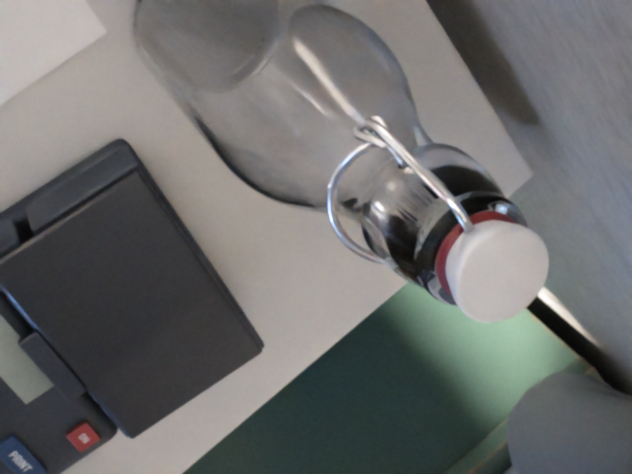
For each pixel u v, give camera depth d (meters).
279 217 0.512
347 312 0.553
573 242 0.705
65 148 0.456
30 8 0.425
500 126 0.539
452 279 0.236
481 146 0.540
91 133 0.458
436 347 1.028
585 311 0.858
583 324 0.914
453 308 1.052
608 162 0.506
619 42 0.386
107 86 0.452
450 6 0.543
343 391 1.060
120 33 0.444
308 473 1.009
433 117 0.521
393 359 1.051
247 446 1.086
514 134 0.626
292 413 1.082
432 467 0.926
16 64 0.432
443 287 0.247
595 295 0.773
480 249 0.232
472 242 0.233
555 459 0.118
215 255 0.508
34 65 0.435
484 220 0.241
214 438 0.555
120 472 0.541
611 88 0.429
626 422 0.115
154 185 0.437
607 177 0.526
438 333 1.040
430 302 1.078
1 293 0.438
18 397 0.459
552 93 0.502
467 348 1.003
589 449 0.116
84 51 0.442
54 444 0.477
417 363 1.027
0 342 0.444
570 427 0.117
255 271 0.520
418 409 0.984
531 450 0.120
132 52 0.450
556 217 0.694
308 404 1.077
